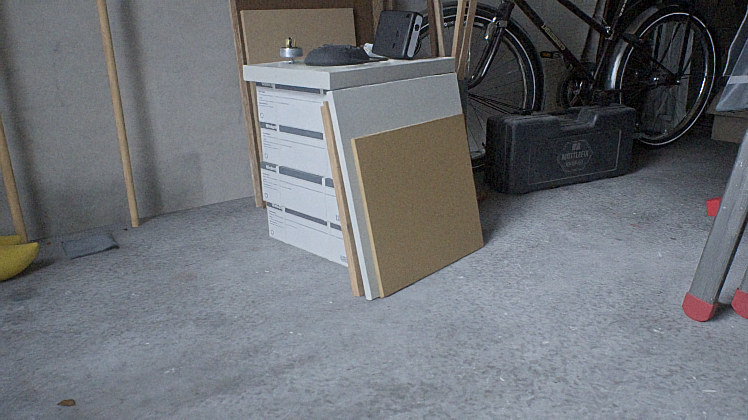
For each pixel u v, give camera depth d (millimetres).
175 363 1093
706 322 1196
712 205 1137
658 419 921
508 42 2119
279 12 1858
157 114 1818
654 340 1136
